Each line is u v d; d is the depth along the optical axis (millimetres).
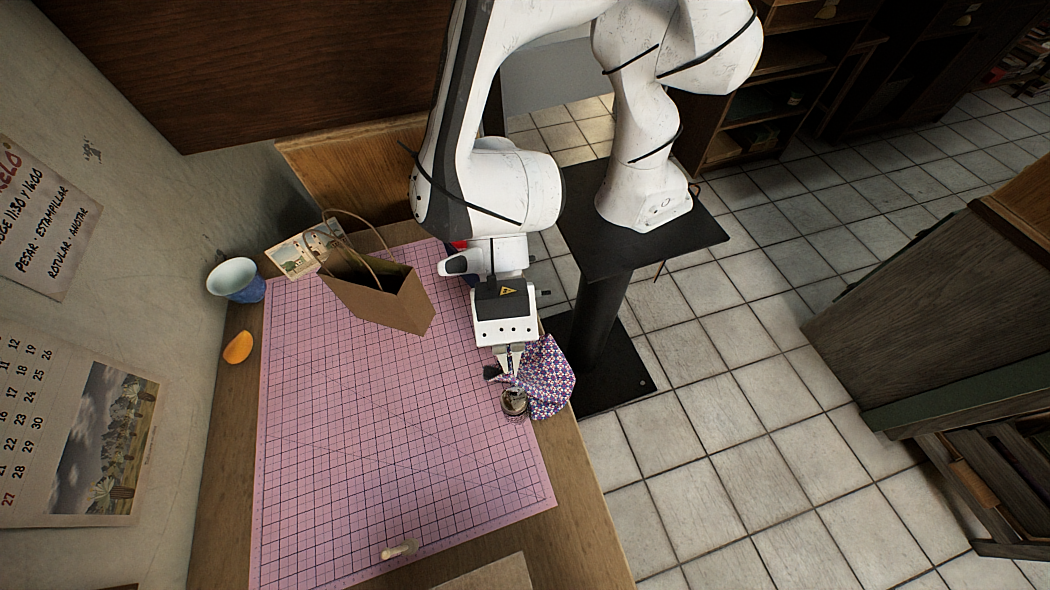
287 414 624
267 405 633
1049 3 1928
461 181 350
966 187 2213
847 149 2407
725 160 2204
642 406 1530
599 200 804
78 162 515
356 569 511
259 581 504
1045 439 1109
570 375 659
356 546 525
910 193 2187
